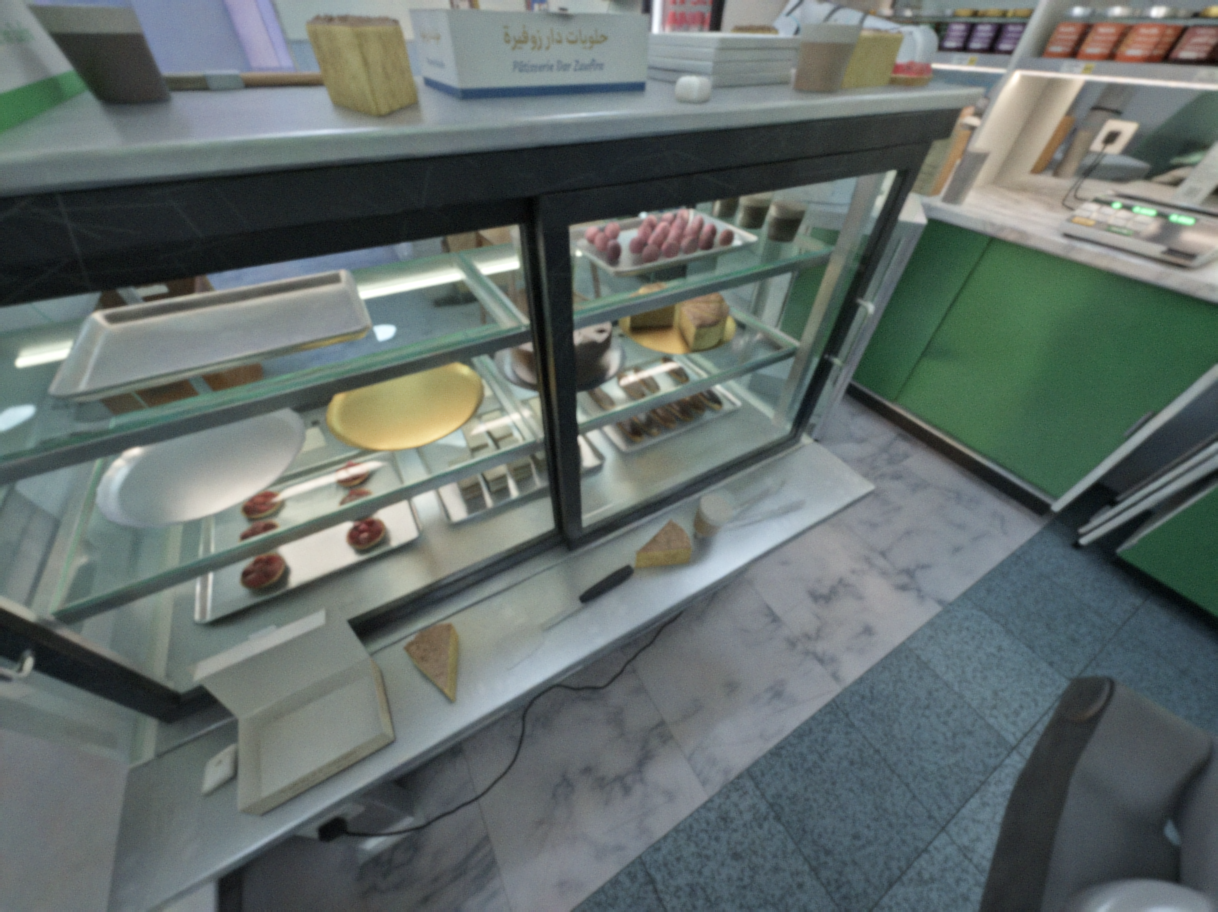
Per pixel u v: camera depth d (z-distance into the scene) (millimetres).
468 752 1146
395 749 589
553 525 854
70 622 511
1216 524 1282
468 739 1167
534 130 350
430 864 993
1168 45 1286
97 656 497
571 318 492
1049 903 219
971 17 1609
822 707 1235
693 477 900
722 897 963
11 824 857
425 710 622
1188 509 1319
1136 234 1255
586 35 431
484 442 954
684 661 1318
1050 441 1587
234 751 574
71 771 918
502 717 1205
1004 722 1215
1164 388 1309
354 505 612
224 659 515
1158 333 1282
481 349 561
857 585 1506
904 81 580
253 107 359
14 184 241
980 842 1035
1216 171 1189
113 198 265
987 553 1607
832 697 1254
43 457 404
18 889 794
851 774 1125
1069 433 1534
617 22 437
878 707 1237
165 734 593
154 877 498
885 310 1907
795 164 517
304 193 307
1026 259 1473
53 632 458
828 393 2039
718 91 499
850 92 514
